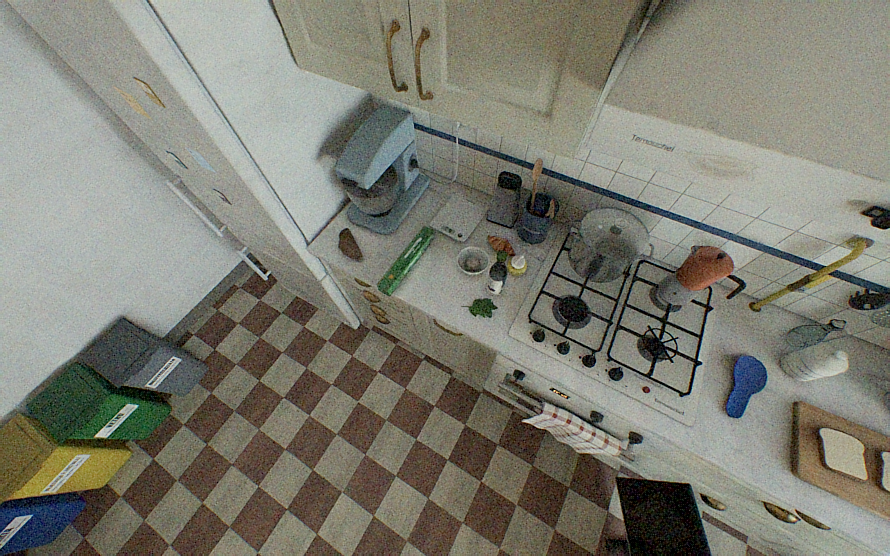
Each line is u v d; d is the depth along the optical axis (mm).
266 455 1755
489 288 1133
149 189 1602
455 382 1914
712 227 1008
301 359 2007
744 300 1130
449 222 1311
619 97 446
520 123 713
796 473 868
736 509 1232
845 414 947
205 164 1017
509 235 1293
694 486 1271
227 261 2161
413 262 1216
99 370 1563
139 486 1701
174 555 1558
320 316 2144
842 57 370
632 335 1072
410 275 1216
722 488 1135
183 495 1676
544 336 1056
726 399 976
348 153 1096
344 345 2042
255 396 1907
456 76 707
